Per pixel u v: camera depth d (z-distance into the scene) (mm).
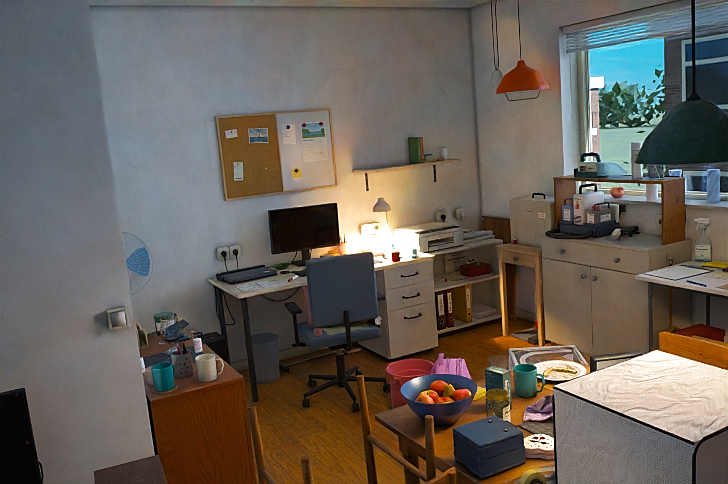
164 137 4577
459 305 5522
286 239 4930
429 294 4945
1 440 2086
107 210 2407
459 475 1859
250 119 4843
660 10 4136
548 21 4921
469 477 1819
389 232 5522
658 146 1947
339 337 4100
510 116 5438
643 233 4477
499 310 5664
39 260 2316
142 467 2310
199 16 4604
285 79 4952
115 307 2455
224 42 4706
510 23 5271
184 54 4583
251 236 4952
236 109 4798
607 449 1388
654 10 4172
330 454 3594
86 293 2401
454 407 2072
